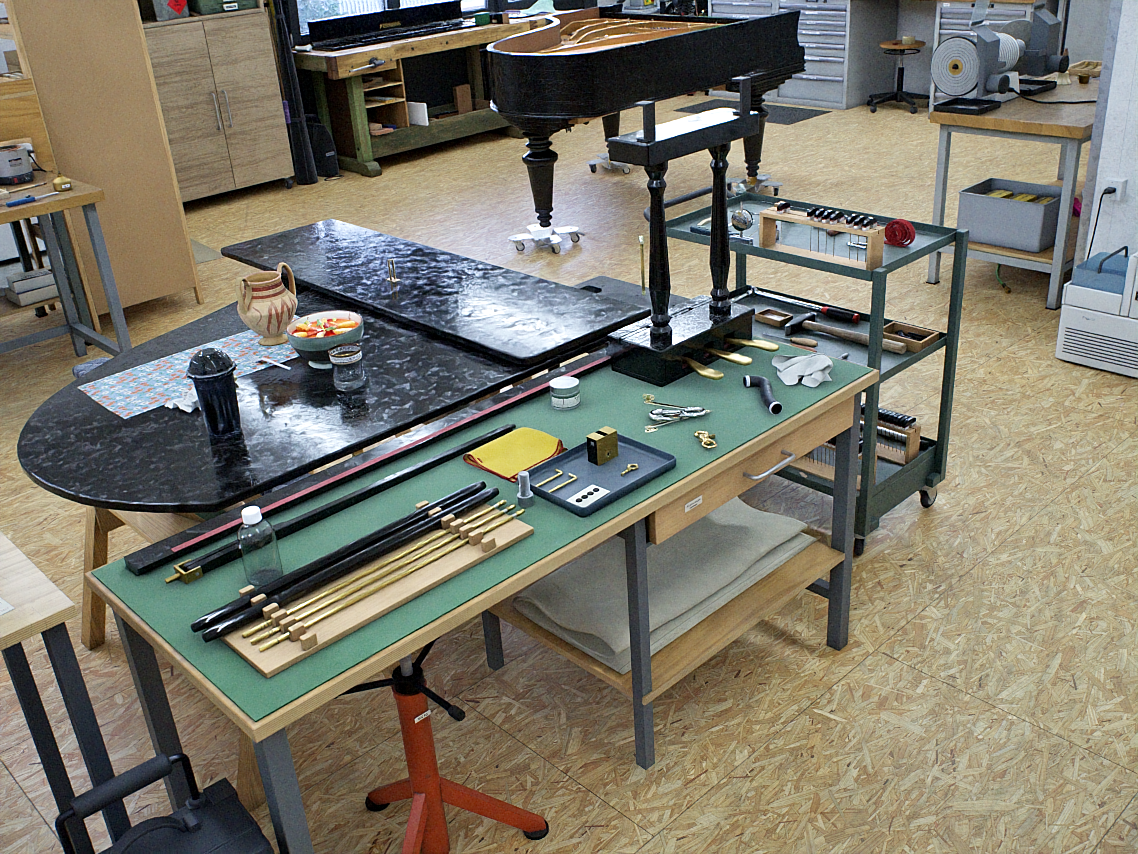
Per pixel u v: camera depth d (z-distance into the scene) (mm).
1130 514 3353
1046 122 4566
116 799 1640
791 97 9337
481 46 9175
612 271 5714
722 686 2768
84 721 1696
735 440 2259
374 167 7938
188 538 2008
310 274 3362
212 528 2035
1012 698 2662
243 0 7341
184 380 2750
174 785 2148
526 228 6520
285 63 7508
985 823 2326
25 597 1632
